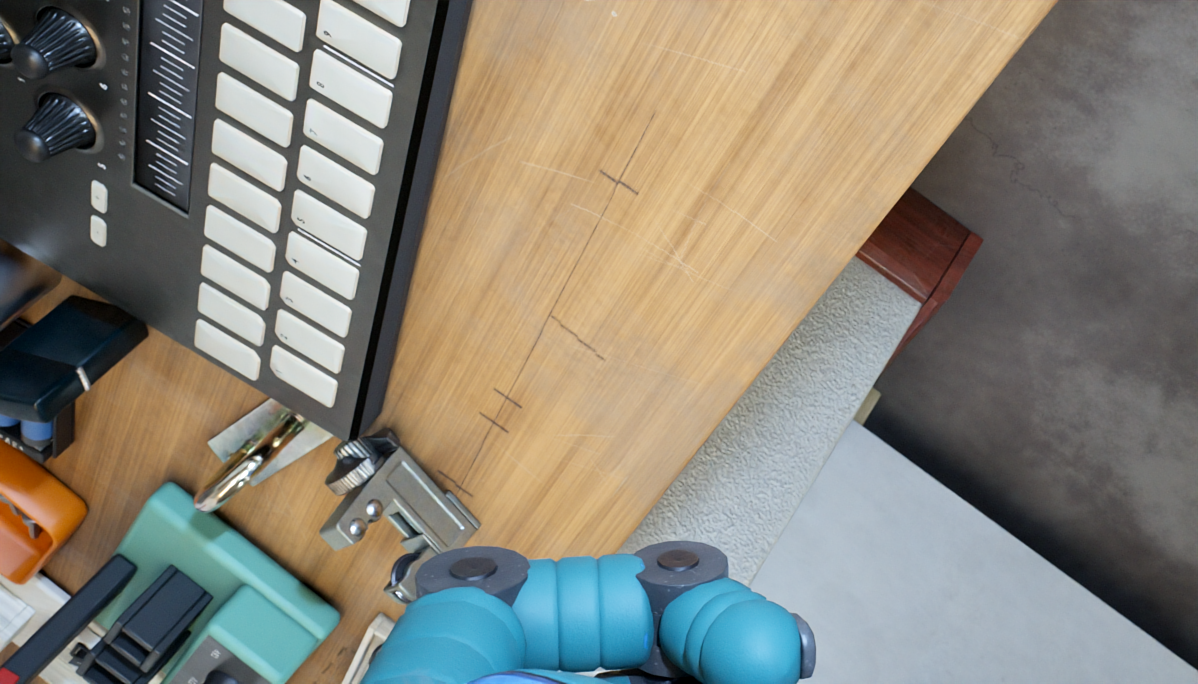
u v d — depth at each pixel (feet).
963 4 1.440
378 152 1.760
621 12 1.605
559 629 0.799
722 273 1.755
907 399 6.127
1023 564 5.902
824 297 5.159
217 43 1.770
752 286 1.748
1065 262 5.453
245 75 1.782
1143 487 5.892
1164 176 5.102
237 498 2.441
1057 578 5.930
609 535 2.114
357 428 2.096
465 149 1.809
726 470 4.640
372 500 2.118
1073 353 5.665
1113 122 5.065
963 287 5.698
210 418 2.344
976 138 5.311
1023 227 5.440
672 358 1.867
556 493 2.109
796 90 1.571
